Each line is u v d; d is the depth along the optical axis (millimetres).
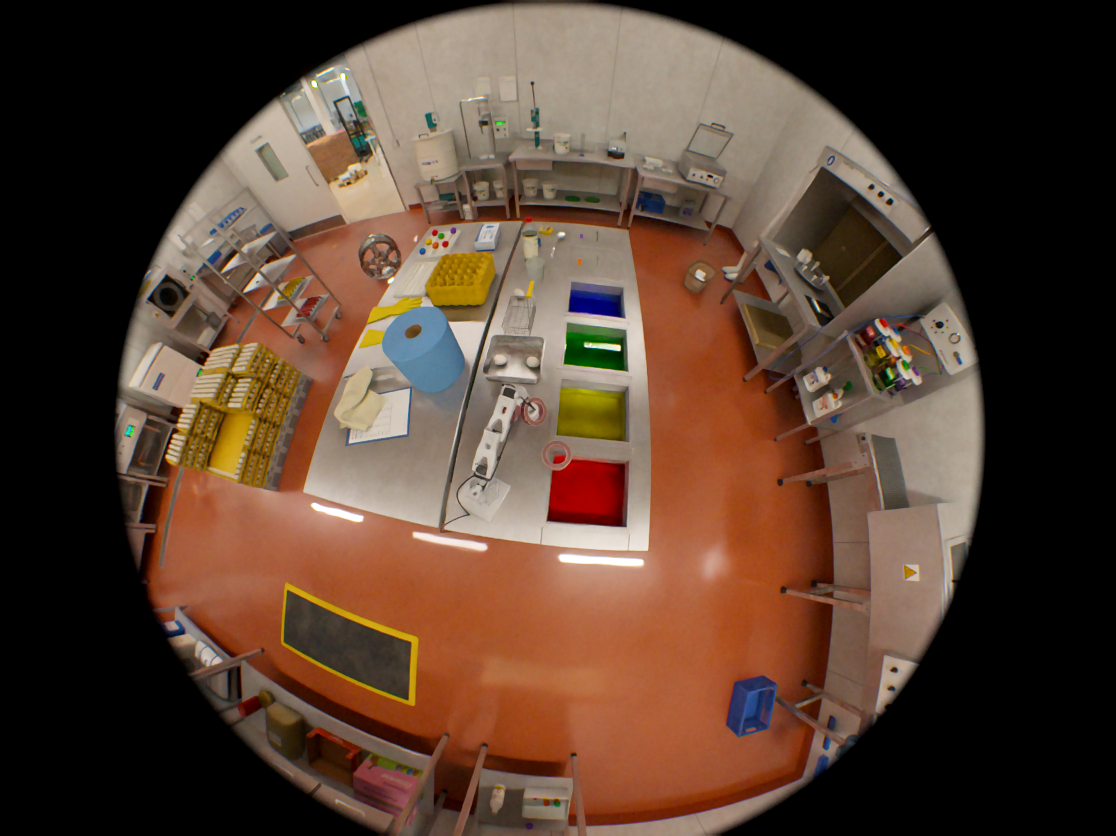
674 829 640
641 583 1513
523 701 1229
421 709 1164
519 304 1147
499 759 1046
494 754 1061
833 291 1349
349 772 735
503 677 1290
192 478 1634
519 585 1514
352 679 1187
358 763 764
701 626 1387
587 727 1154
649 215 2633
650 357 2098
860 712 596
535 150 2124
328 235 3157
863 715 470
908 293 684
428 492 855
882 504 821
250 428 1393
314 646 1241
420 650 1329
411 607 1433
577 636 1398
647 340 2161
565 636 1399
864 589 965
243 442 1352
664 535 1618
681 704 1184
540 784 849
